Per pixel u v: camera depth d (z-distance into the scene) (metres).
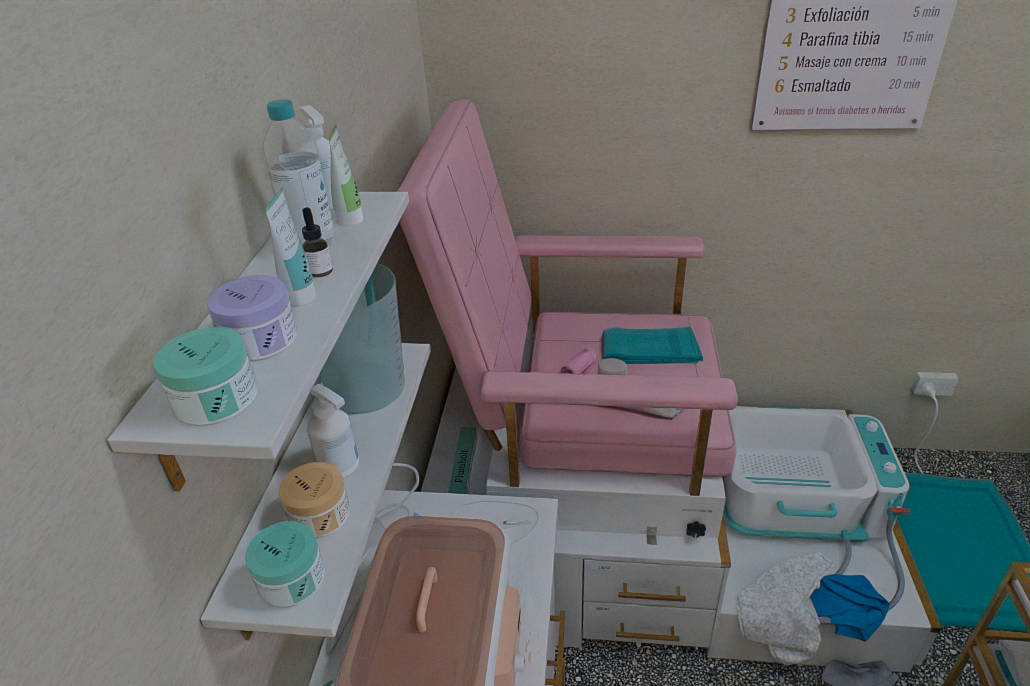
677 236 2.119
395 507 1.457
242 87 0.949
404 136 1.738
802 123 1.871
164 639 0.805
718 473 1.675
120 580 0.727
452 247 1.421
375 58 1.501
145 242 0.754
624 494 1.682
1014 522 2.203
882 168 1.935
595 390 1.489
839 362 2.317
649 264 2.184
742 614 1.785
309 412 1.177
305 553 0.869
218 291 0.794
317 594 0.893
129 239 0.728
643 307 2.277
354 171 1.390
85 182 0.664
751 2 1.735
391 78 1.619
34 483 0.612
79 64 0.652
